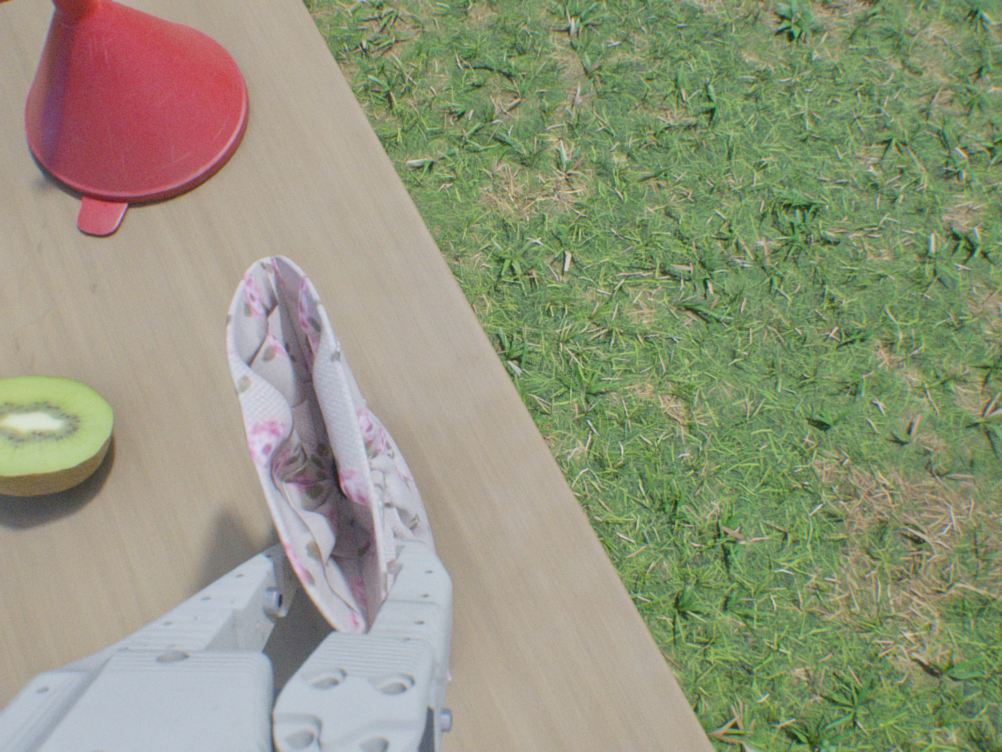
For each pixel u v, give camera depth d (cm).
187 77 34.5
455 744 29.1
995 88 120.1
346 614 15.6
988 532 95.2
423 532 25.0
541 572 31.5
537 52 115.9
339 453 15.7
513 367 96.7
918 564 93.2
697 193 109.3
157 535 30.9
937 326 104.7
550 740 29.4
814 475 96.1
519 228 105.2
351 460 15.4
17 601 29.7
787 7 120.9
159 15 39.8
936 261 108.3
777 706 86.4
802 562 92.2
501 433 33.4
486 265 102.6
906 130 116.0
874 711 87.0
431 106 111.1
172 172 35.3
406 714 9.0
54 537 30.6
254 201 36.5
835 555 92.8
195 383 33.2
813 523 93.9
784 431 97.8
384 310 35.0
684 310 102.7
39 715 10.0
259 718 9.1
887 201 111.2
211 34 39.6
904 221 110.2
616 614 31.2
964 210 111.7
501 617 30.8
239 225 36.0
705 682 86.7
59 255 34.8
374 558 17.9
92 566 30.3
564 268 103.5
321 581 15.4
